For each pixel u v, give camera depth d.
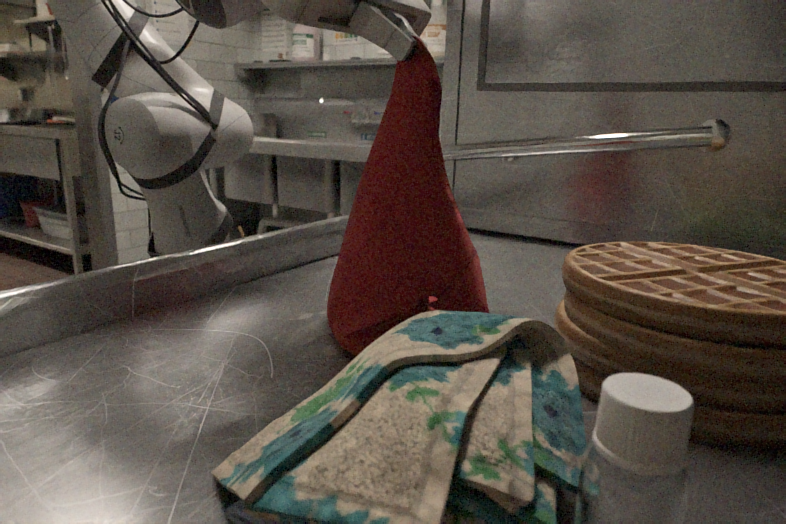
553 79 0.751
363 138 3.139
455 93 0.827
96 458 0.280
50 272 3.560
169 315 0.475
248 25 3.422
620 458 0.185
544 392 0.282
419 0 0.508
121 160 0.723
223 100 0.845
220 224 0.835
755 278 0.366
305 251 0.642
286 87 3.406
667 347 0.310
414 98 0.428
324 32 3.172
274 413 0.326
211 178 2.965
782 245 0.649
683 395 0.187
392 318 0.410
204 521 0.239
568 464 0.252
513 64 0.776
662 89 0.681
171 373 0.371
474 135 0.828
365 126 3.116
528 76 0.768
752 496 0.264
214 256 0.536
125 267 0.466
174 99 0.750
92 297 0.437
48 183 4.524
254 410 0.328
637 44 0.688
